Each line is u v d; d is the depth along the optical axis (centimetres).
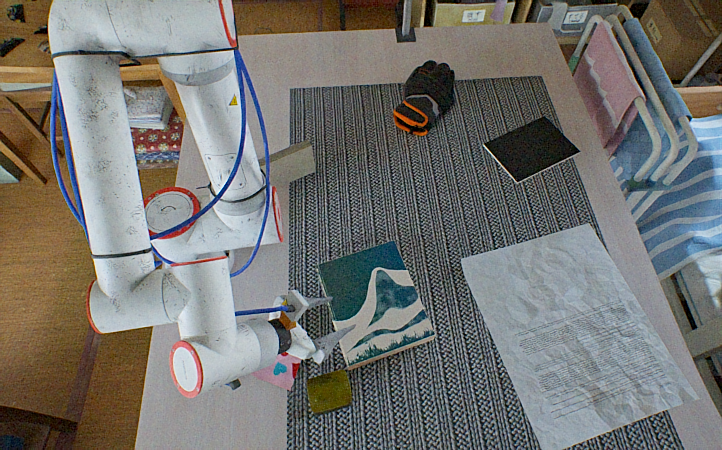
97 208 63.6
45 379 176.4
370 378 96.0
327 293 102.1
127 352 181.7
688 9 239.5
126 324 66.4
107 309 65.0
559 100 136.6
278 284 106.2
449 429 91.4
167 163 222.9
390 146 127.0
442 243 112.0
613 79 133.7
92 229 64.4
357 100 135.4
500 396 94.6
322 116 132.1
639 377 96.8
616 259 110.6
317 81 139.2
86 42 61.1
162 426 90.9
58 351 181.6
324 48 146.5
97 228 64.0
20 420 142.8
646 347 100.0
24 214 212.7
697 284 159.7
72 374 177.3
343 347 96.2
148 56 64.2
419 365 97.4
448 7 252.1
